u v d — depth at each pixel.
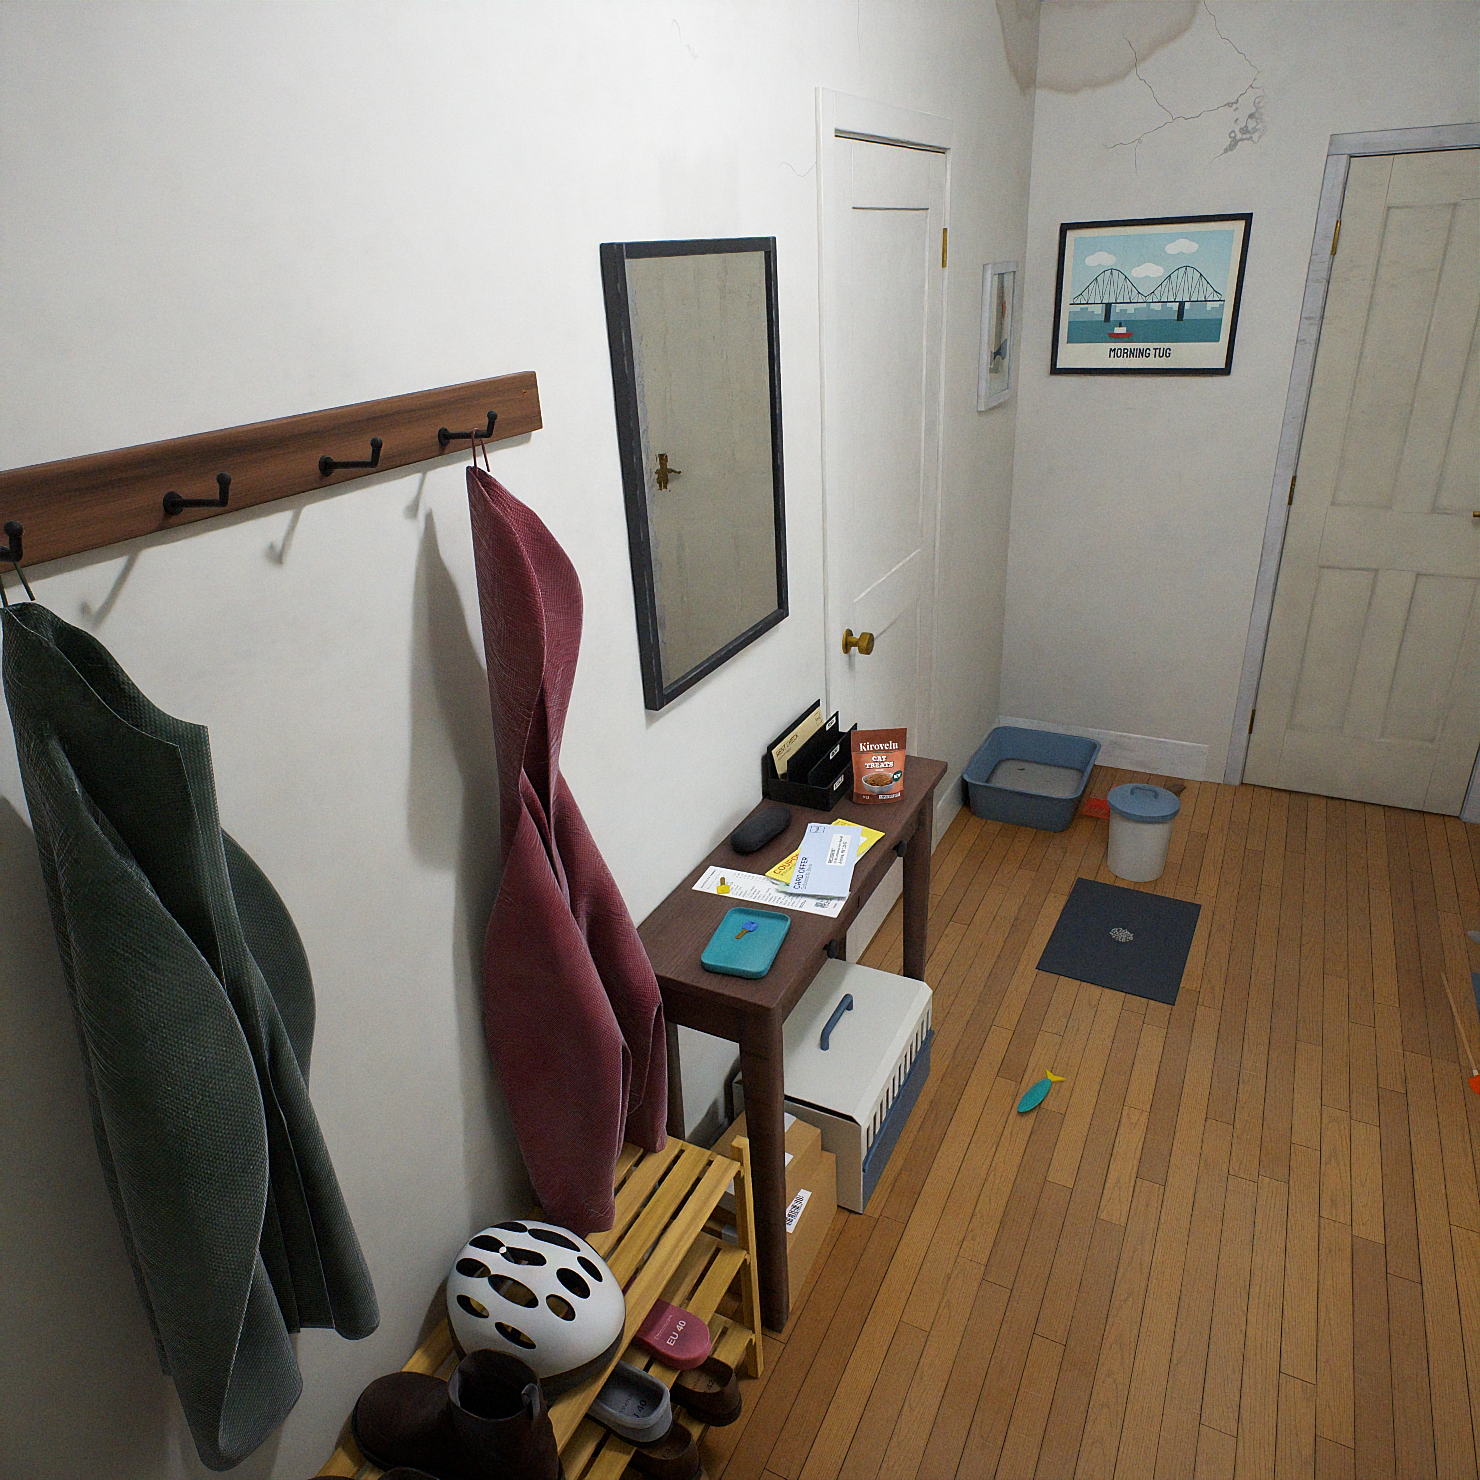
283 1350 1.019
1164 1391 1.806
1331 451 3.197
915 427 2.669
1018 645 3.887
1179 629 3.600
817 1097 2.102
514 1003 1.380
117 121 0.824
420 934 1.285
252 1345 0.991
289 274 0.982
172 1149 0.846
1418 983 2.729
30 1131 0.887
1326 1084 2.427
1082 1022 2.656
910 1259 2.063
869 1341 1.914
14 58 0.754
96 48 0.802
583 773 1.550
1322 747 3.559
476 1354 1.181
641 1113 1.631
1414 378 3.040
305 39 0.959
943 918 3.090
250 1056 0.880
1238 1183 2.189
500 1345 1.290
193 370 0.912
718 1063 2.157
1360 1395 1.784
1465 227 2.844
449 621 1.246
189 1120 0.848
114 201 0.831
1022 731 3.890
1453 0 2.663
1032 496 3.643
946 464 2.886
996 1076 2.501
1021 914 3.089
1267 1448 1.714
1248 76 2.911
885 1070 2.178
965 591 3.320
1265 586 3.421
